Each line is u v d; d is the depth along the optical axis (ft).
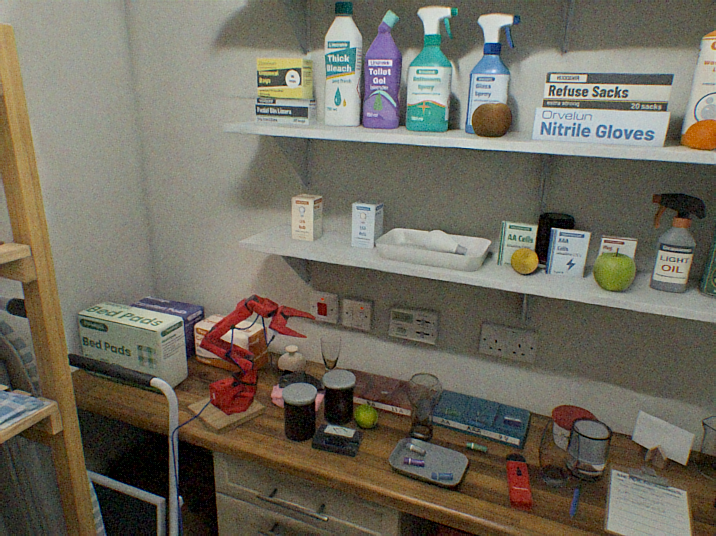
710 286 3.640
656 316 4.208
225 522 4.704
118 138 5.389
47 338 3.170
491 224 4.489
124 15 5.247
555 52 3.950
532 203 4.316
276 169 5.118
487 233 4.524
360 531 4.132
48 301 3.134
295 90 4.260
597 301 3.641
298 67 4.193
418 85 3.857
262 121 4.483
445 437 4.452
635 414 4.490
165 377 4.892
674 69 3.709
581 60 3.902
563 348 4.560
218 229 5.584
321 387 5.085
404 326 4.968
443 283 4.804
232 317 4.437
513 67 4.084
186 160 5.486
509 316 4.659
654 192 3.967
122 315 4.990
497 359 4.817
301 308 5.472
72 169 4.960
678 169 3.868
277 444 4.307
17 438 3.847
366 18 4.395
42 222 3.026
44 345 3.198
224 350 4.525
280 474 4.283
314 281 5.319
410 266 4.121
